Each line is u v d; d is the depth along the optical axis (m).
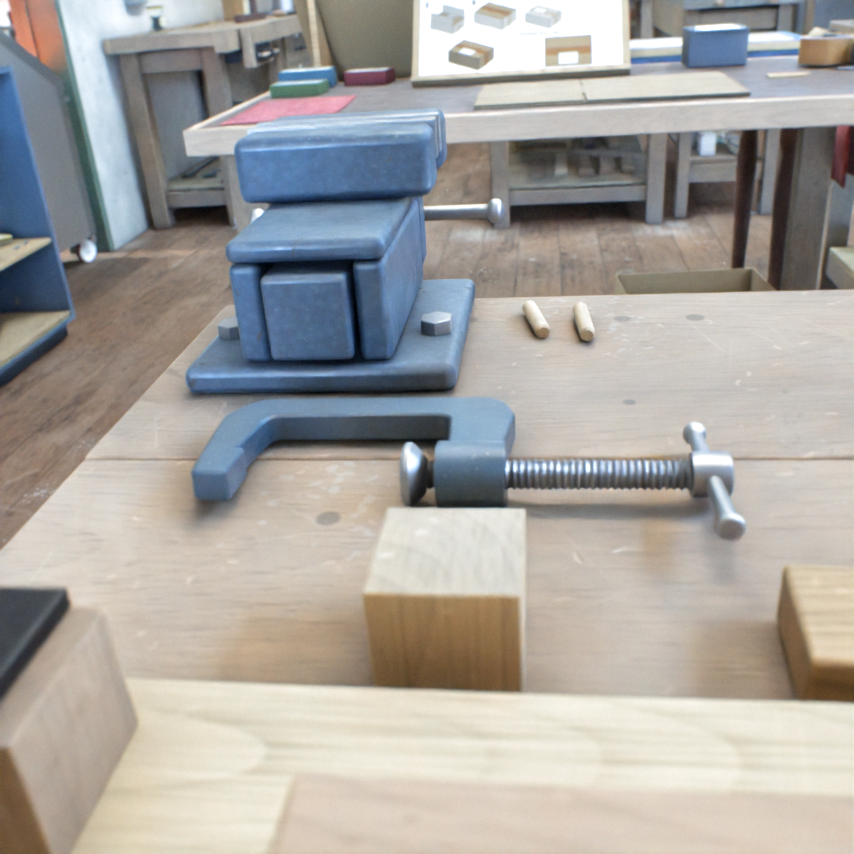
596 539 0.296
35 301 3.020
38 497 2.079
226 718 0.210
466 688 0.233
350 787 0.140
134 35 4.166
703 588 0.270
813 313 0.464
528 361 0.433
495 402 0.365
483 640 0.224
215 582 0.289
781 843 0.126
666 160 5.012
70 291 3.540
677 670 0.239
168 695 0.218
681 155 3.773
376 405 0.370
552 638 0.254
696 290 2.075
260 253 0.390
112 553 0.309
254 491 0.340
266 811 0.185
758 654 0.243
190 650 0.260
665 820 0.131
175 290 3.452
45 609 0.186
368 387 0.409
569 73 1.803
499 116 1.457
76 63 3.734
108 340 3.001
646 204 3.796
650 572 0.278
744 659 0.241
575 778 0.188
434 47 1.864
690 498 0.315
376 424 0.363
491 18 1.859
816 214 1.994
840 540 0.286
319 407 0.371
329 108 1.646
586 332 0.447
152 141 4.172
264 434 0.362
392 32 2.181
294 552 0.302
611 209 4.105
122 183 4.142
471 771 0.191
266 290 0.390
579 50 1.817
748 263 3.266
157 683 0.222
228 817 0.185
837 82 1.524
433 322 0.430
